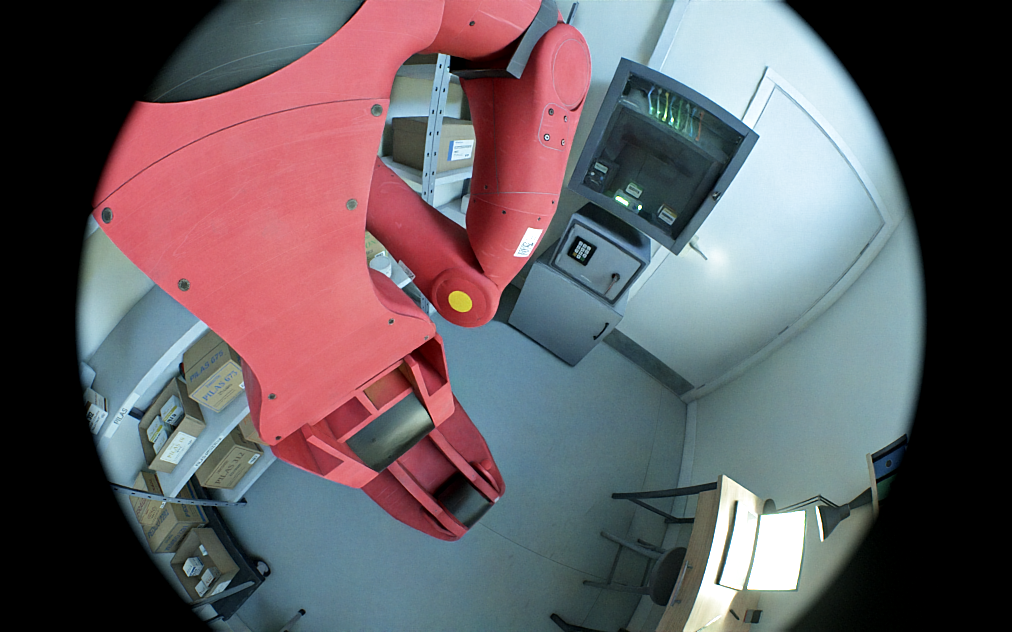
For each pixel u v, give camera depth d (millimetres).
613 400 1465
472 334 1533
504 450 1118
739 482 691
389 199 223
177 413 279
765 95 308
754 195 639
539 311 1381
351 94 59
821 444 328
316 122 57
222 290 59
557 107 140
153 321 182
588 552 810
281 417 118
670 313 1309
